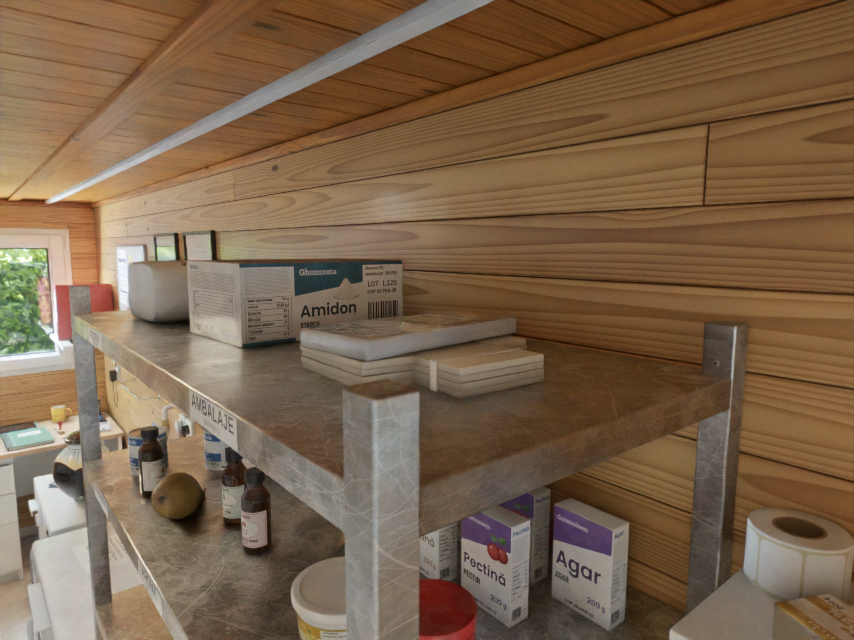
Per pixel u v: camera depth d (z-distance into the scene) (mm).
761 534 564
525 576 698
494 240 937
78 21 693
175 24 701
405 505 336
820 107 574
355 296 921
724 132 647
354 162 1245
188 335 912
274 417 476
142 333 932
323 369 623
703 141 665
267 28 713
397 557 336
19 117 1214
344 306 909
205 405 545
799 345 605
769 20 605
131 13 668
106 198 3274
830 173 572
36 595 1643
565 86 807
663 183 707
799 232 597
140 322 1066
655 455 744
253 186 1676
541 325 875
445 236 1031
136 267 1084
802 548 535
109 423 3477
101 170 2061
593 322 802
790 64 591
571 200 814
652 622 702
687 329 698
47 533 2070
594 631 685
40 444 3141
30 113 1177
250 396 542
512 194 899
